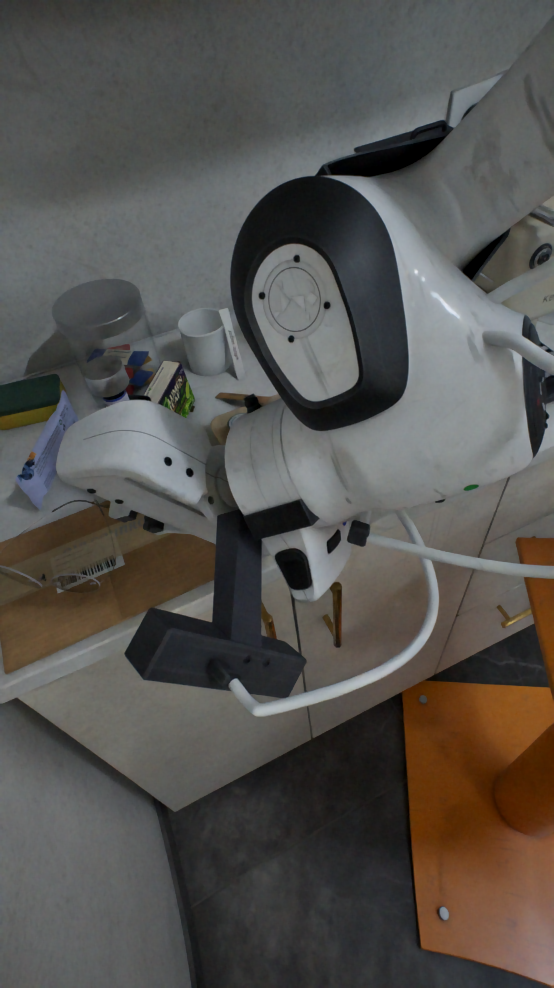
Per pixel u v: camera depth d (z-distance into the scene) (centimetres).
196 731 86.6
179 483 32.9
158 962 86.0
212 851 116.6
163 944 90.5
